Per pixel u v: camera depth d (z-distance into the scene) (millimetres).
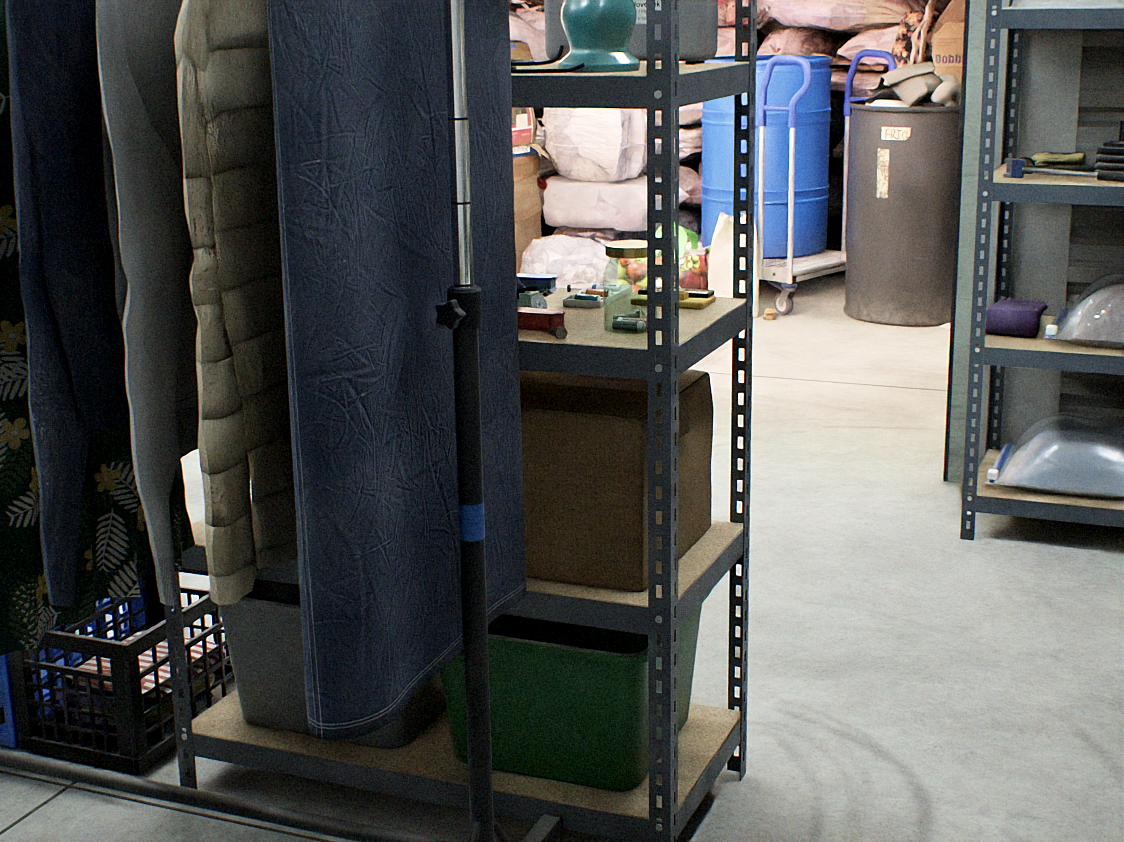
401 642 1933
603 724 2477
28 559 2156
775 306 6778
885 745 2912
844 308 6761
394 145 1834
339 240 1733
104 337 1966
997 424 4326
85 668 2988
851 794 2737
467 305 1920
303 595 1818
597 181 7393
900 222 6400
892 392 5450
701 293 2538
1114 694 3103
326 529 1790
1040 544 3945
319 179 1695
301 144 1668
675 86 2151
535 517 2427
